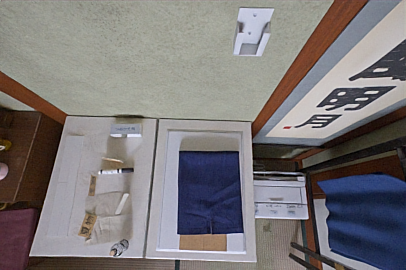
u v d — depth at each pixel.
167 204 0.752
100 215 0.737
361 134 0.949
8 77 0.603
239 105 0.725
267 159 1.507
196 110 0.777
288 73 0.536
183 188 0.749
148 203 0.758
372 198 0.737
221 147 0.817
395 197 0.651
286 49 0.456
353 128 0.877
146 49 0.471
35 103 0.761
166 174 0.785
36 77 0.599
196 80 0.585
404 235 0.621
